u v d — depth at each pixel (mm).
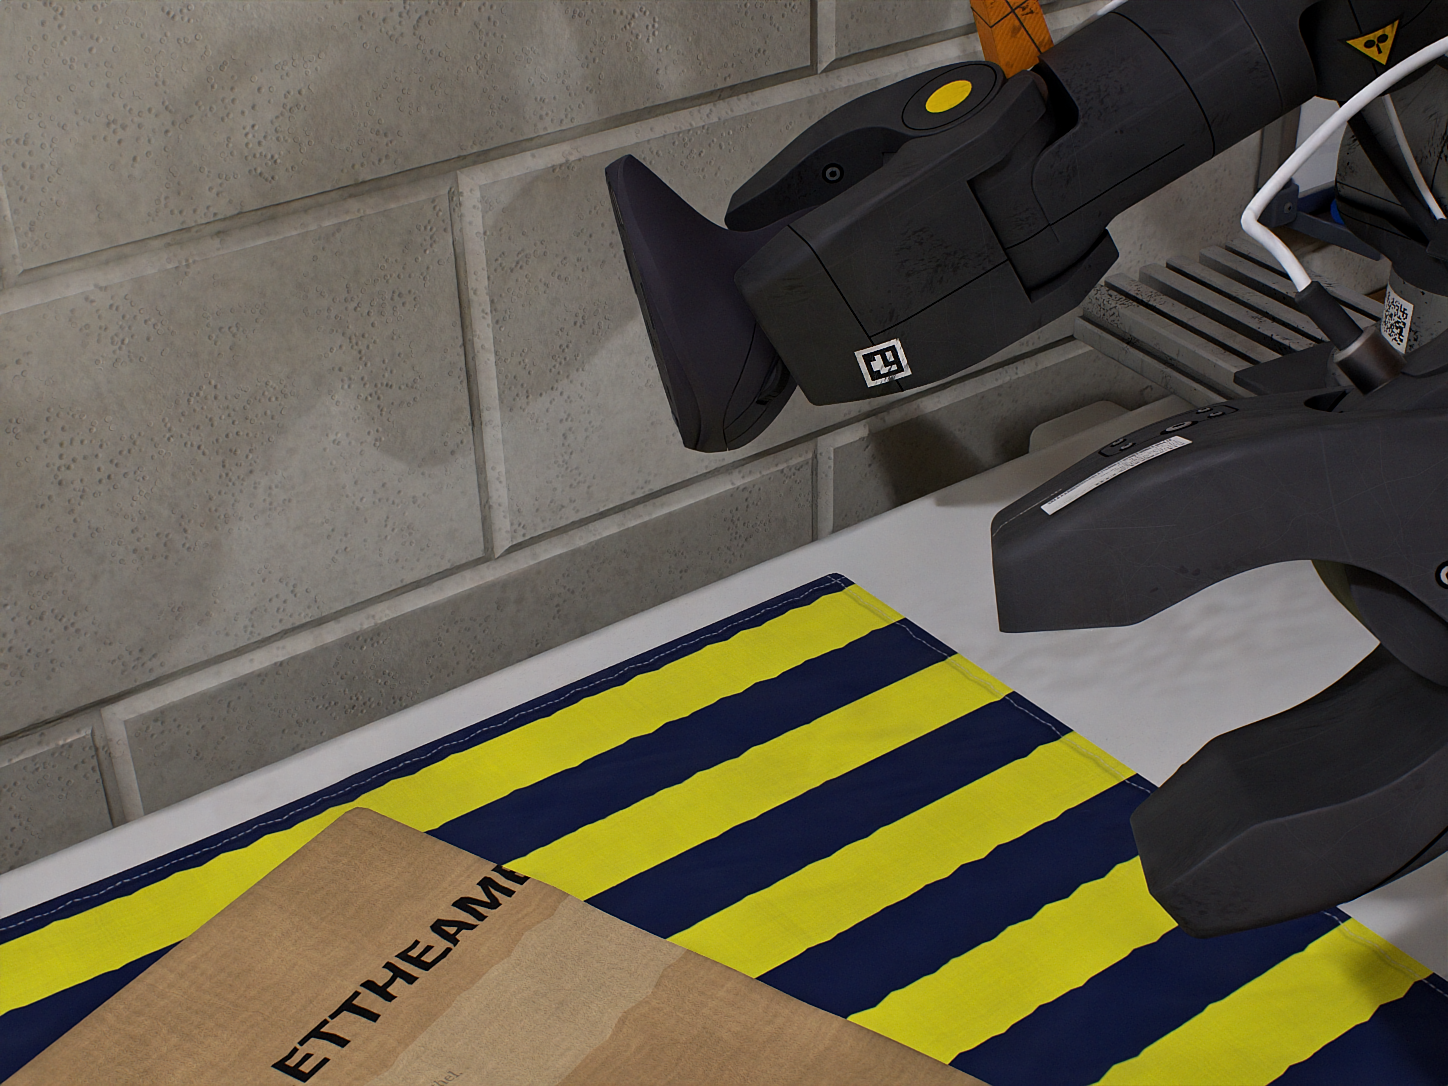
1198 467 383
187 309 826
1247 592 835
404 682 976
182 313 825
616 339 966
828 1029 620
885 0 979
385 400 902
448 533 955
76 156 772
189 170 801
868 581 848
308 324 863
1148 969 646
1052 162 711
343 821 712
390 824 710
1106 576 392
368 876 687
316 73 817
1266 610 823
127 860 704
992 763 738
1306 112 1191
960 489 912
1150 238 1173
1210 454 383
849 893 680
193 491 863
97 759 890
